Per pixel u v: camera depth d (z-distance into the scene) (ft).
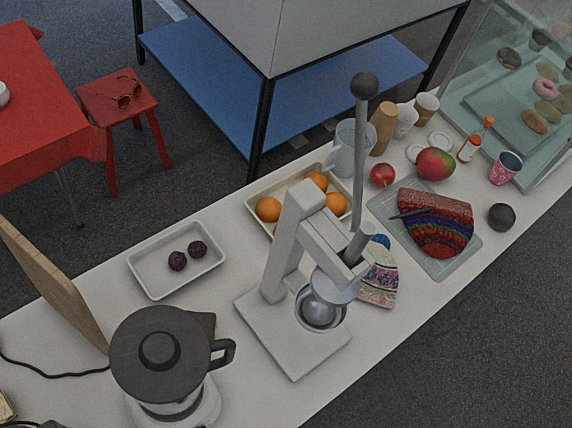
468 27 11.695
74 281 3.536
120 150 7.857
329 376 3.483
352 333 3.695
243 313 3.552
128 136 8.039
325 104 8.128
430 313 3.894
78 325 3.039
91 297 3.494
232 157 8.155
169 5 10.154
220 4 5.676
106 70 8.797
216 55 8.363
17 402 2.995
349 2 5.504
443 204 4.422
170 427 2.715
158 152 7.961
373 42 9.330
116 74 6.767
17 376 3.086
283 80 8.281
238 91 7.959
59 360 3.204
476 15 12.114
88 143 5.219
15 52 5.512
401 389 6.481
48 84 5.311
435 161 4.431
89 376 3.186
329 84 8.421
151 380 2.076
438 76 10.324
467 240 4.198
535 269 7.960
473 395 6.582
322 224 2.574
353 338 3.674
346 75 8.632
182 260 3.679
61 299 2.658
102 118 6.289
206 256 3.834
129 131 8.100
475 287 7.567
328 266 2.531
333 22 5.615
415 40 10.920
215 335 3.409
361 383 6.444
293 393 3.374
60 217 7.015
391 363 6.666
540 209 4.730
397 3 6.215
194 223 3.884
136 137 8.055
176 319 2.252
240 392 3.316
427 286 4.027
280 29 5.077
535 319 7.423
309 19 5.269
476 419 6.394
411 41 10.867
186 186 7.692
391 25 6.571
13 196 7.058
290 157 8.361
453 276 4.123
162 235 3.876
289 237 2.784
